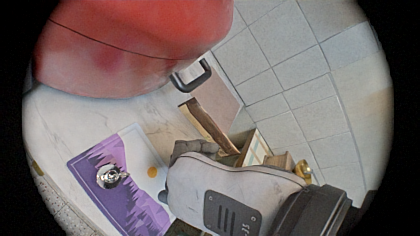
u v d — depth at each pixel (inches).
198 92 17.72
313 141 22.82
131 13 4.68
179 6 5.61
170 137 13.26
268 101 22.94
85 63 6.16
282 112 22.83
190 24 6.32
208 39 7.64
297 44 17.78
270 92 22.15
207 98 18.56
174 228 39.85
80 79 7.07
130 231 8.77
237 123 27.57
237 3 18.30
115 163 9.61
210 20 7.18
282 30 17.74
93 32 4.88
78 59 5.88
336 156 22.23
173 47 6.72
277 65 19.98
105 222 8.09
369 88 16.35
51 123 7.79
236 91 24.58
